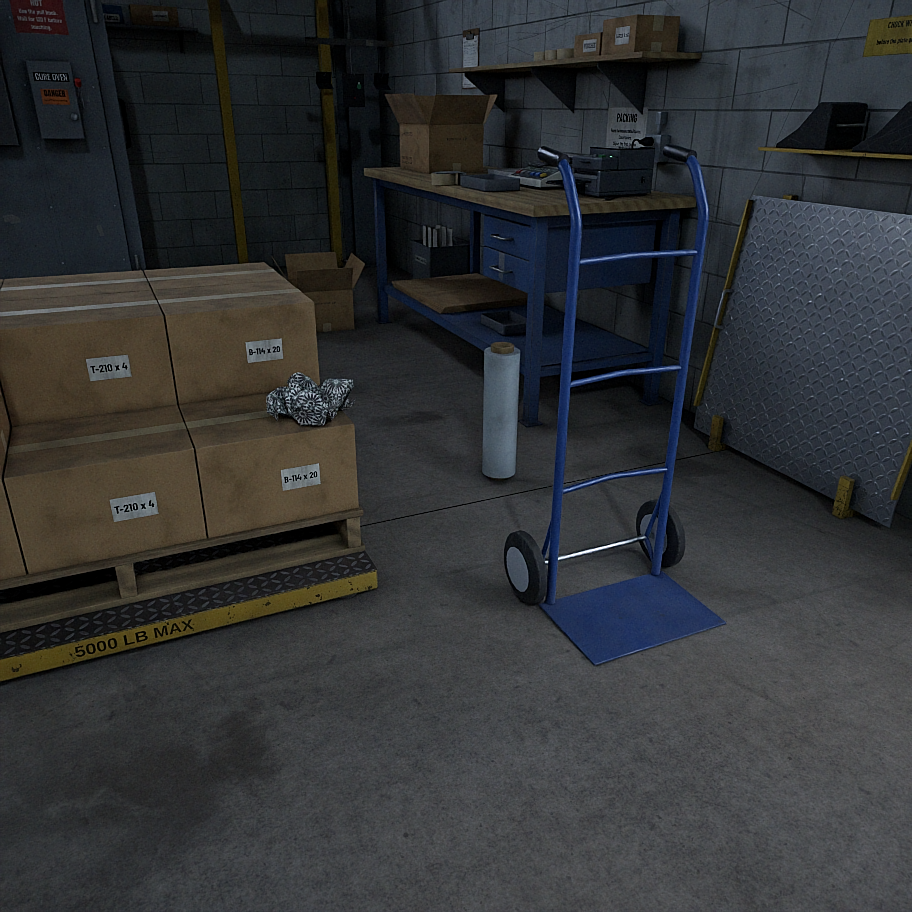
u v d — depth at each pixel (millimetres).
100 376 2046
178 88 5753
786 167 2789
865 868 1403
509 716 1735
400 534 2466
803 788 1562
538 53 3771
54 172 4270
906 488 2568
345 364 4082
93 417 2065
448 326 3963
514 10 4242
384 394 3662
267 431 1984
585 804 1520
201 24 5666
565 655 1928
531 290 3093
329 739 1670
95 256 4502
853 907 1336
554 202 2999
